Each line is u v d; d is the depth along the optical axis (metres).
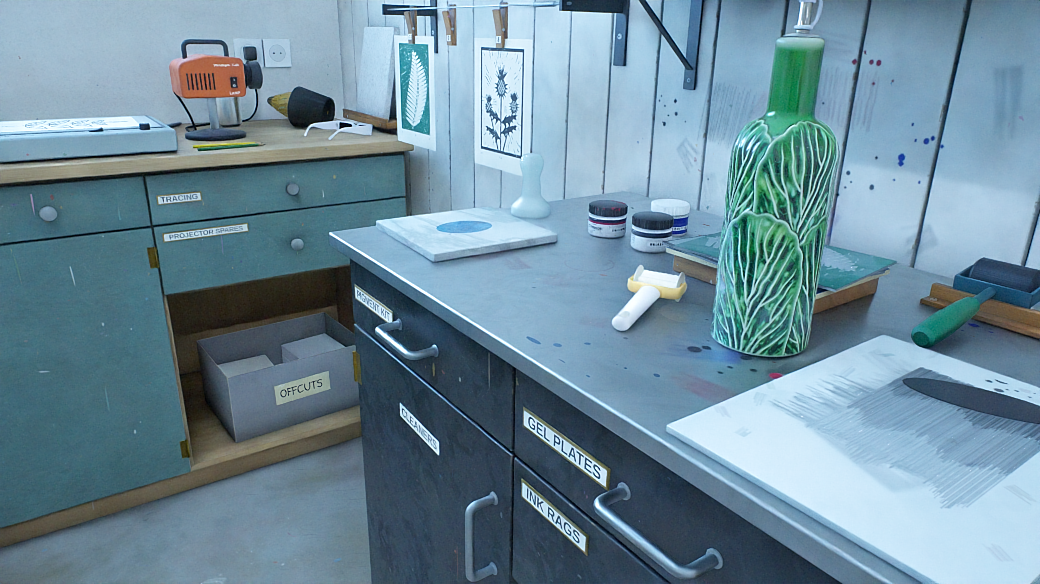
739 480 0.462
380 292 0.946
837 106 0.959
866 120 0.929
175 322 2.270
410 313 0.878
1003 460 0.479
